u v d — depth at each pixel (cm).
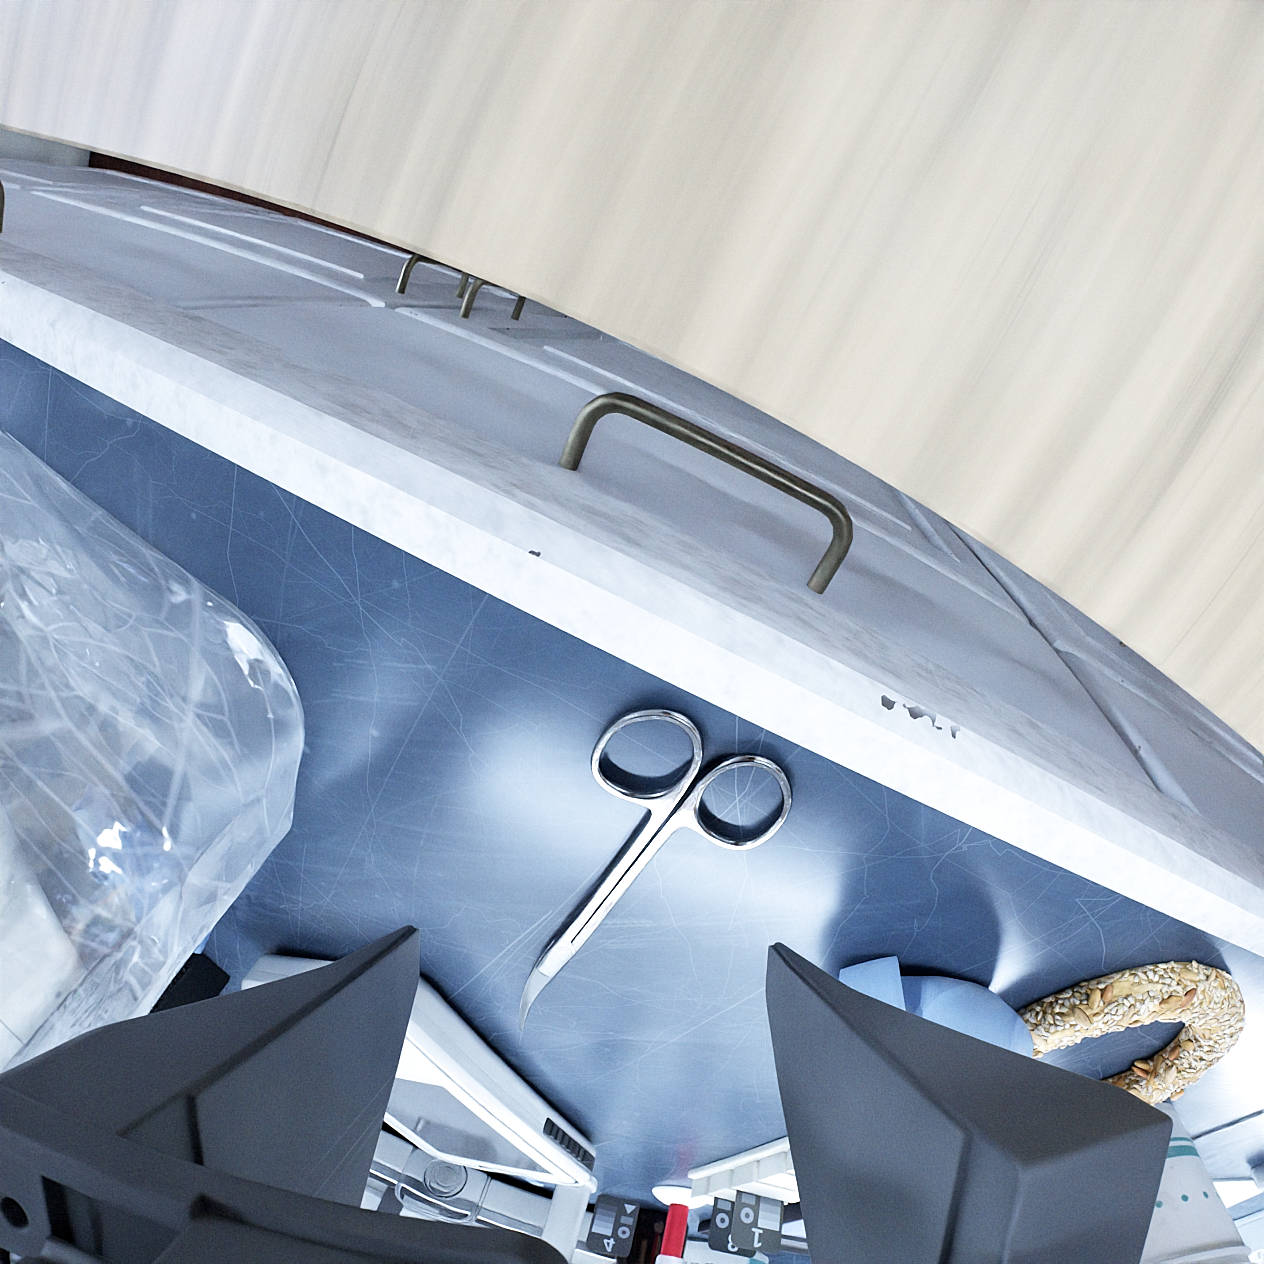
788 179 8.8
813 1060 8.2
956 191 8.3
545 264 10.2
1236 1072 16.7
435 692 14.7
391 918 20.0
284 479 12.9
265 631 15.1
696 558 14.4
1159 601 10.4
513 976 19.9
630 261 10.0
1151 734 29.9
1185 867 12.9
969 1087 5.2
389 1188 31.8
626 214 9.6
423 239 10.4
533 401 28.9
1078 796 12.9
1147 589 10.4
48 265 14.5
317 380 14.3
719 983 17.8
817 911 15.5
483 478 13.2
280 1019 6.1
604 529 13.6
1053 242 8.2
